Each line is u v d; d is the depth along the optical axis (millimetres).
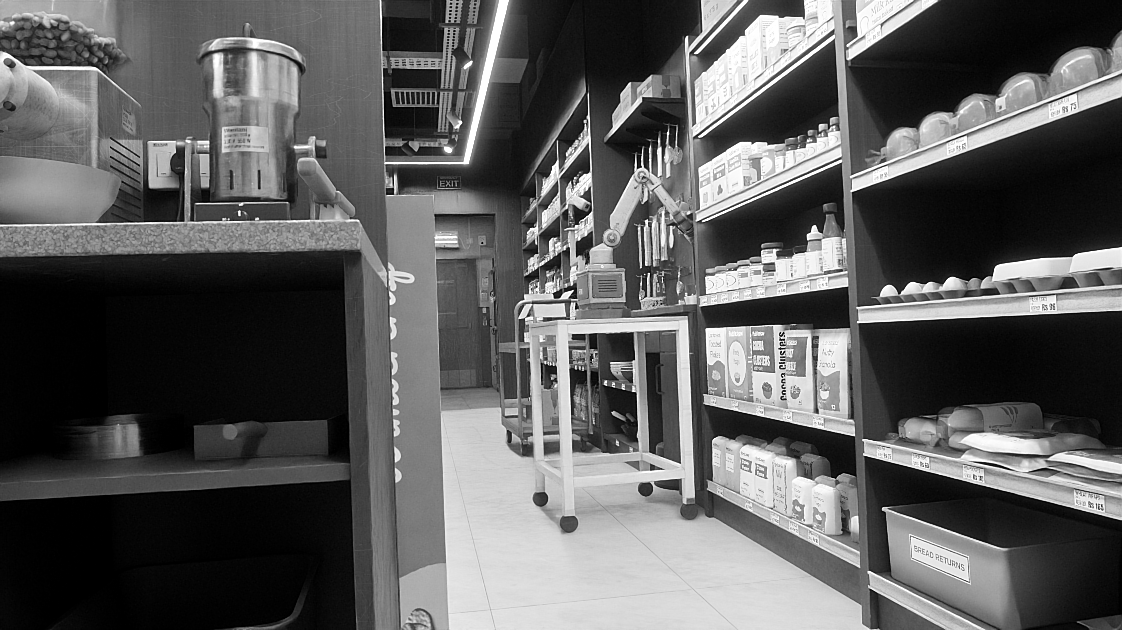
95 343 1335
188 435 1271
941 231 1982
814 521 2323
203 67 1223
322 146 1277
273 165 1226
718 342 3029
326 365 1450
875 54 1909
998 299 1449
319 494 1440
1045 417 1761
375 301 1100
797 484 2424
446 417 7845
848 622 1966
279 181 1233
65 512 1197
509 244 8703
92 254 813
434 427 1562
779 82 2543
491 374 12758
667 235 4771
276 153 1230
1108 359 1703
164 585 1218
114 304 1385
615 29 5154
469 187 8642
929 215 1977
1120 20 1637
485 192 8673
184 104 1434
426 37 6238
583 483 3018
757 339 2681
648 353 4108
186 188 1222
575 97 5436
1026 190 1926
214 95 1203
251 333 1427
